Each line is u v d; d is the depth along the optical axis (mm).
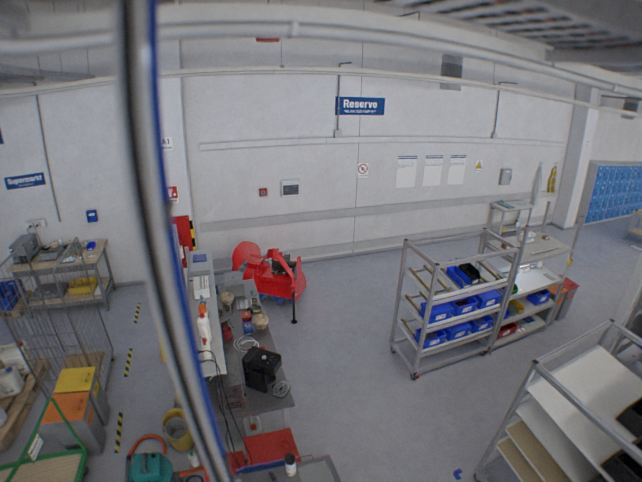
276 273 4667
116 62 367
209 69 3052
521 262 3568
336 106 5430
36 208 4445
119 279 5344
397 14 5108
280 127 5289
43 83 3859
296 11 748
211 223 5503
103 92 4227
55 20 581
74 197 4618
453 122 6231
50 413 2363
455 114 6178
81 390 2658
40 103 3942
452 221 7143
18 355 3091
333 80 5251
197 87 4663
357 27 803
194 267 3385
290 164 5572
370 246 6671
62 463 2287
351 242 6514
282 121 5262
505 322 3920
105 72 4130
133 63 375
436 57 5614
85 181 4597
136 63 377
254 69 3186
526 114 6741
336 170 5867
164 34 679
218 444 882
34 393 3073
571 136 7385
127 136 397
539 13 580
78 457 2355
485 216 7423
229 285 3659
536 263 4499
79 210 4715
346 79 5308
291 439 2456
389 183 6293
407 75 3695
